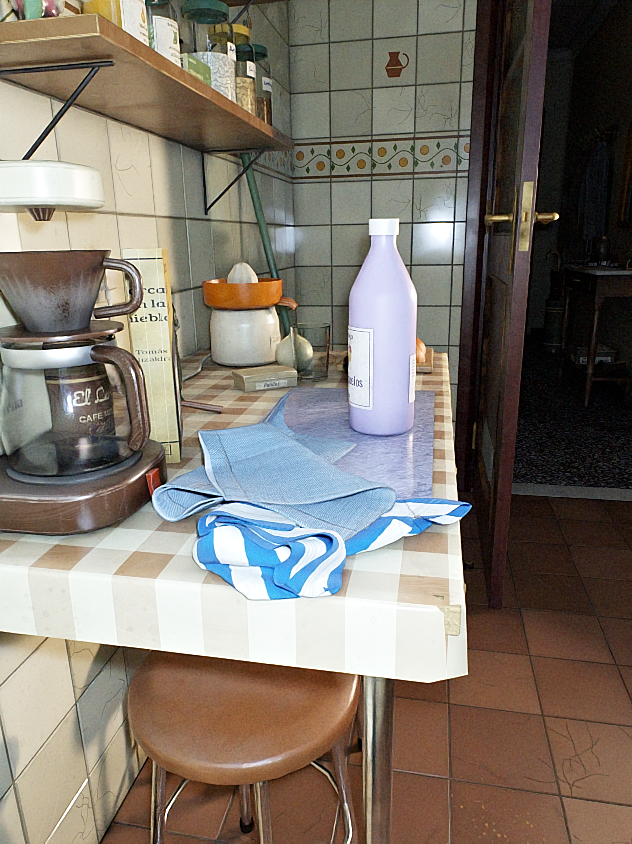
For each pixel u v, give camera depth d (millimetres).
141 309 634
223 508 501
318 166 2206
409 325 724
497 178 1989
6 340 498
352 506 530
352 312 733
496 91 2068
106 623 469
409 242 2220
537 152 1329
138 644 469
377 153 2154
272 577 445
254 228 1791
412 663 425
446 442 739
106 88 804
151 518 552
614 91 4161
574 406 3636
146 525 538
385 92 2093
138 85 792
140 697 744
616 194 4019
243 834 1059
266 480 560
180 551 492
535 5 1253
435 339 2302
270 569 451
